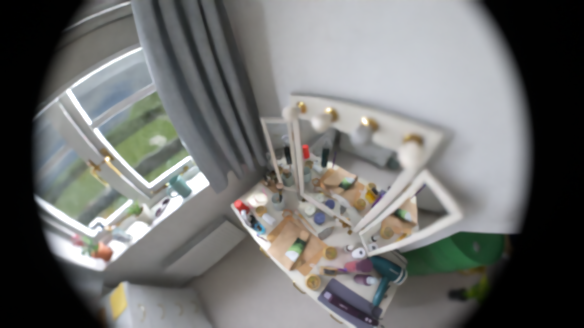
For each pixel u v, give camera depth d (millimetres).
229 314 692
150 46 225
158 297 438
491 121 79
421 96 175
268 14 291
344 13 181
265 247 606
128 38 242
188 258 736
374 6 137
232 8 348
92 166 313
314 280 427
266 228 689
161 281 664
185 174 764
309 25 248
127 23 207
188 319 462
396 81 199
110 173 394
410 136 188
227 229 951
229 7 352
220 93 454
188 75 348
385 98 237
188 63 326
